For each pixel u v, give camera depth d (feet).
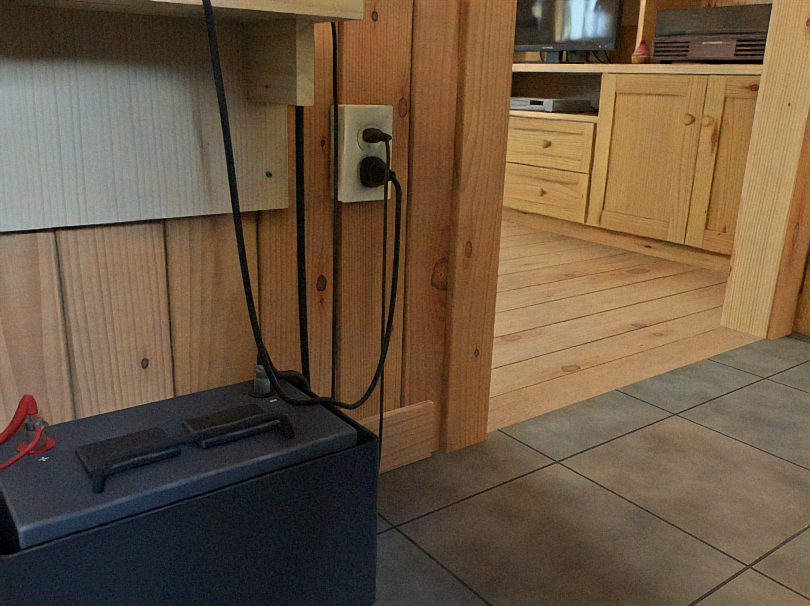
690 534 3.112
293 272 2.987
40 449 2.226
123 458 2.032
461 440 3.770
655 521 3.198
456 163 3.330
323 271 3.073
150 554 2.025
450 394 3.637
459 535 3.054
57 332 2.493
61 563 1.878
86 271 2.500
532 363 4.965
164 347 2.736
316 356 3.160
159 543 2.033
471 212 3.418
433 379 3.614
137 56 2.368
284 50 2.362
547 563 2.893
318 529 2.368
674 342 5.468
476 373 3.712
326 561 2.423
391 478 3.474
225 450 2.269
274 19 2.384
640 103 7.885
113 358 2.631
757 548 3.032
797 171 5.265
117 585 1.988
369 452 2.417
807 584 2.819
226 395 2.658
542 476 3.536
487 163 3.401
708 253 7.730
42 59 2.210
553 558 2.925
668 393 4.548
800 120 5.178
